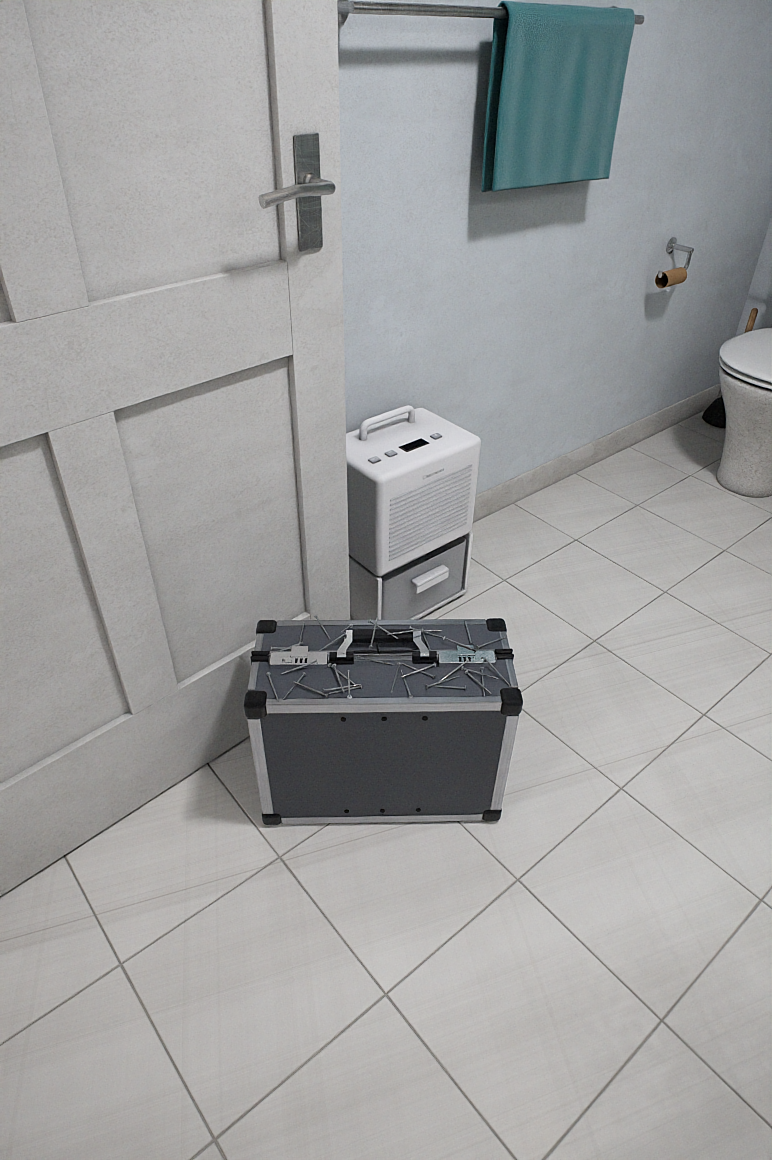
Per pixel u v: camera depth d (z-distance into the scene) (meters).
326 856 1.305
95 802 1.278
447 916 1.222
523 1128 0.983
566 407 2.196
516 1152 0.961
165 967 1.144
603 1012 1.104
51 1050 1.045
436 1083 1.026
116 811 1.327
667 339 2.387
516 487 2.218
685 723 1.568
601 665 1.703
